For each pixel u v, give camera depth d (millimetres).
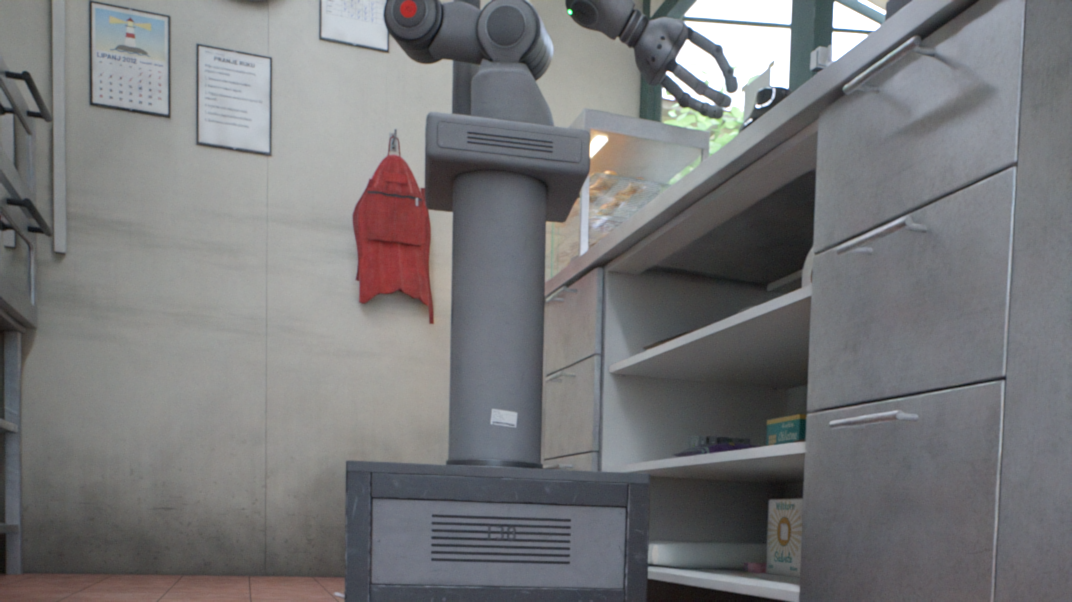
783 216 2191
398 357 3712
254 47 3467
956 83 1305
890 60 1363
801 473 2345
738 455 1952
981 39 1260
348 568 1722
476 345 1894
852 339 1526
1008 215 1215
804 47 2802
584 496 1803
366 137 3617
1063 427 1132
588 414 2699
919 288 1374
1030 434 1179
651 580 2446
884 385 1449
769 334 2055
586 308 2718
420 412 3755
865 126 1496
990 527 1242
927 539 1356
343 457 3669
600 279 2644
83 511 3384
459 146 1824
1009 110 1214
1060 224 1137
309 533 3646
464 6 1911
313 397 3617
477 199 1877
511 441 1914
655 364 2483
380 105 3626
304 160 3550
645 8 3921
